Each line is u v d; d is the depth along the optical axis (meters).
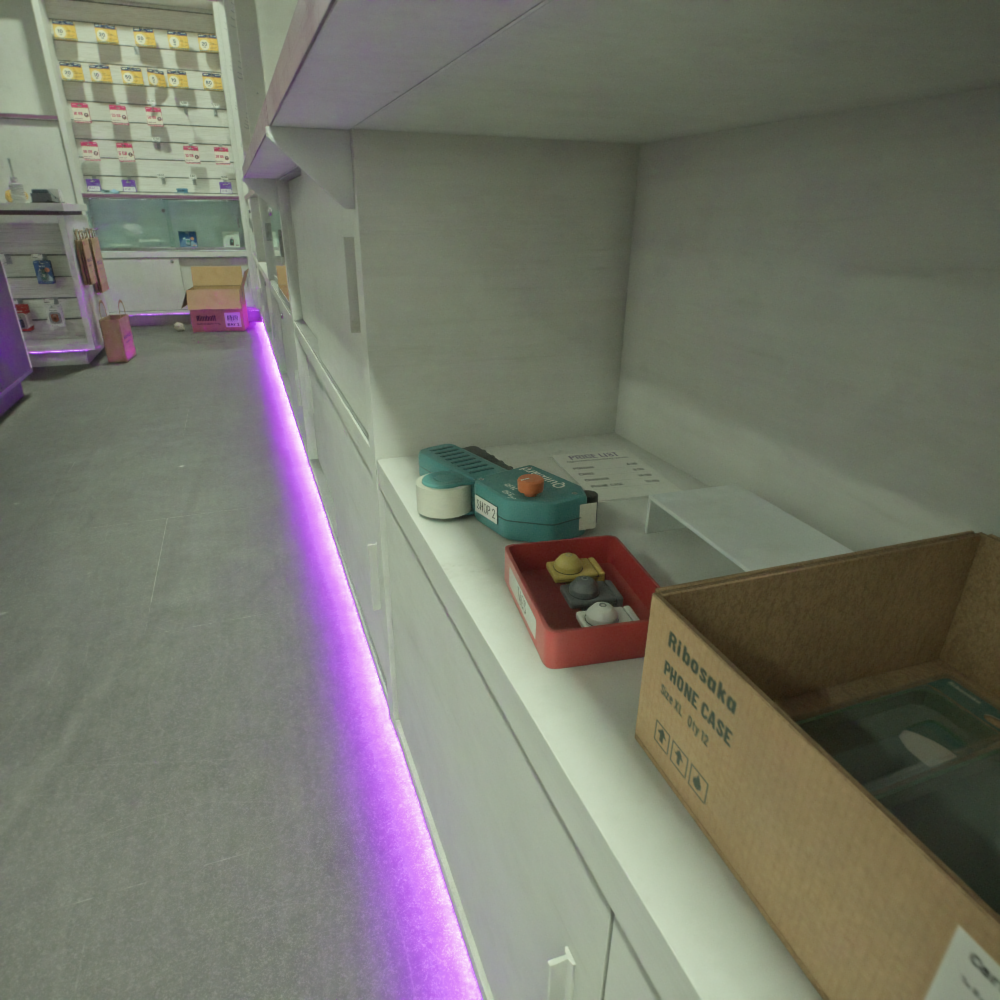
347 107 0.532
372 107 0.531
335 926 0.811
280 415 2.841
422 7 0.271
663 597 0.343
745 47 0.329
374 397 0.783
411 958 0.777
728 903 0.293
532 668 0.443
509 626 0.487
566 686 0.426
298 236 1.636
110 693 1.197
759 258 0.627
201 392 3.186
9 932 0.800
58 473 2.190
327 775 1.028
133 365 3.723
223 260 4.999
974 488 0.466
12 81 4.335
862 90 0.437
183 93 4.678
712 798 0.313
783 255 0.599
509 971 0.561
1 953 0.777
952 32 0.299
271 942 0.792
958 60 0.351
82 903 0.834
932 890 0.203
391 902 0.840
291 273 1.789
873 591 0.398
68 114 4.470
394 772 1.035
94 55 4.430
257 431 2.631
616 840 0.322
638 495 0.713
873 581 0.394
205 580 1.566
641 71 0.387
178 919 0.817
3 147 4.300
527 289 0.799
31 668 1.259
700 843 0.320
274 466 2.272
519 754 0.452
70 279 3.692
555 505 0.588
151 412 2.862
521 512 0.596
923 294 0.481
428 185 0.714
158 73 4.537
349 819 0.954
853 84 0.417
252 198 3.814
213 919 0.817
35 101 4.414
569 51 0.342
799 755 0.252
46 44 4.163
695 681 0.315
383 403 0.790
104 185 4.720
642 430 0.859
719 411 0.711
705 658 0.304
